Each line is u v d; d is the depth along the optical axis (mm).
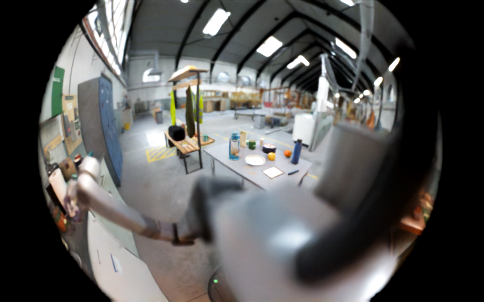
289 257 84
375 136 105
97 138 998
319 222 120
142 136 3697
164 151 2790
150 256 662
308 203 154
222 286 451
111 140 1430
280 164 1121
